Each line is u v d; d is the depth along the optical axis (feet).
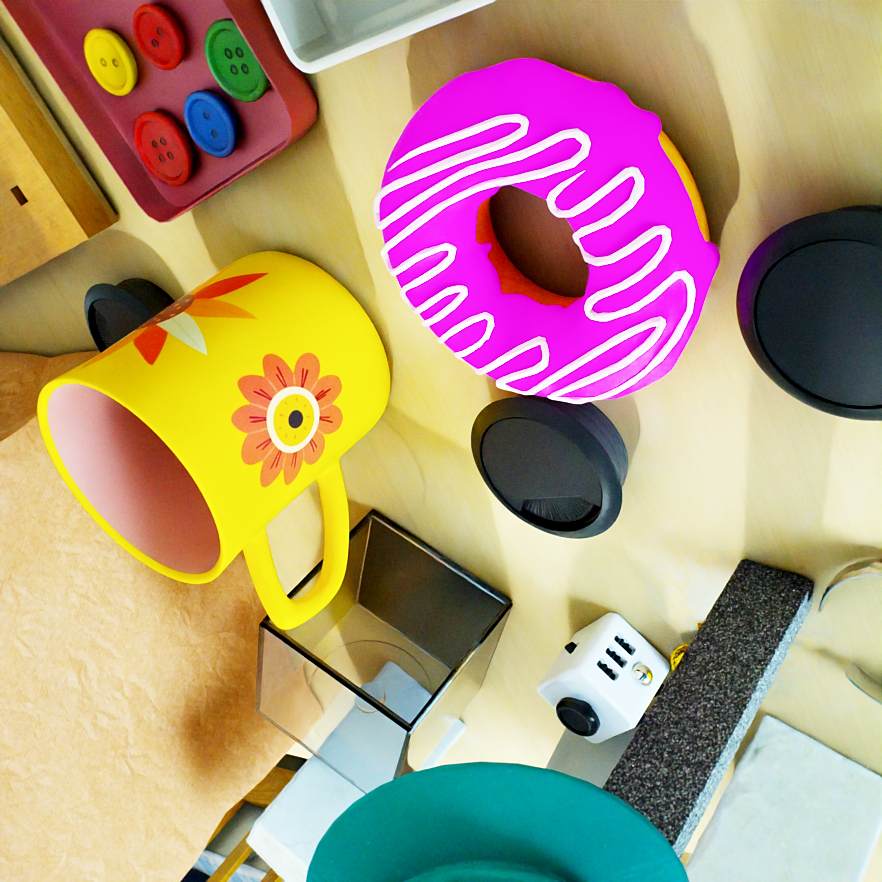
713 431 1.087
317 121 1.153
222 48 1.138
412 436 1.383
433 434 1.355
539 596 1.427
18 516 1.550
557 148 0.869
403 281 1.053
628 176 0.853
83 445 1.279
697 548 1.199
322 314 1.233
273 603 1.253
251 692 1.894
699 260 0.893
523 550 1.388
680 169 0.880
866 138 0.827
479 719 1.719
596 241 0.888
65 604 1.614
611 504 1.148
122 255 1.529
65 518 1.612
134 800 1.703
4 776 1.528
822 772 1.240
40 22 1.289
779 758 1.250
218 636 1.824
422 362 1.286
